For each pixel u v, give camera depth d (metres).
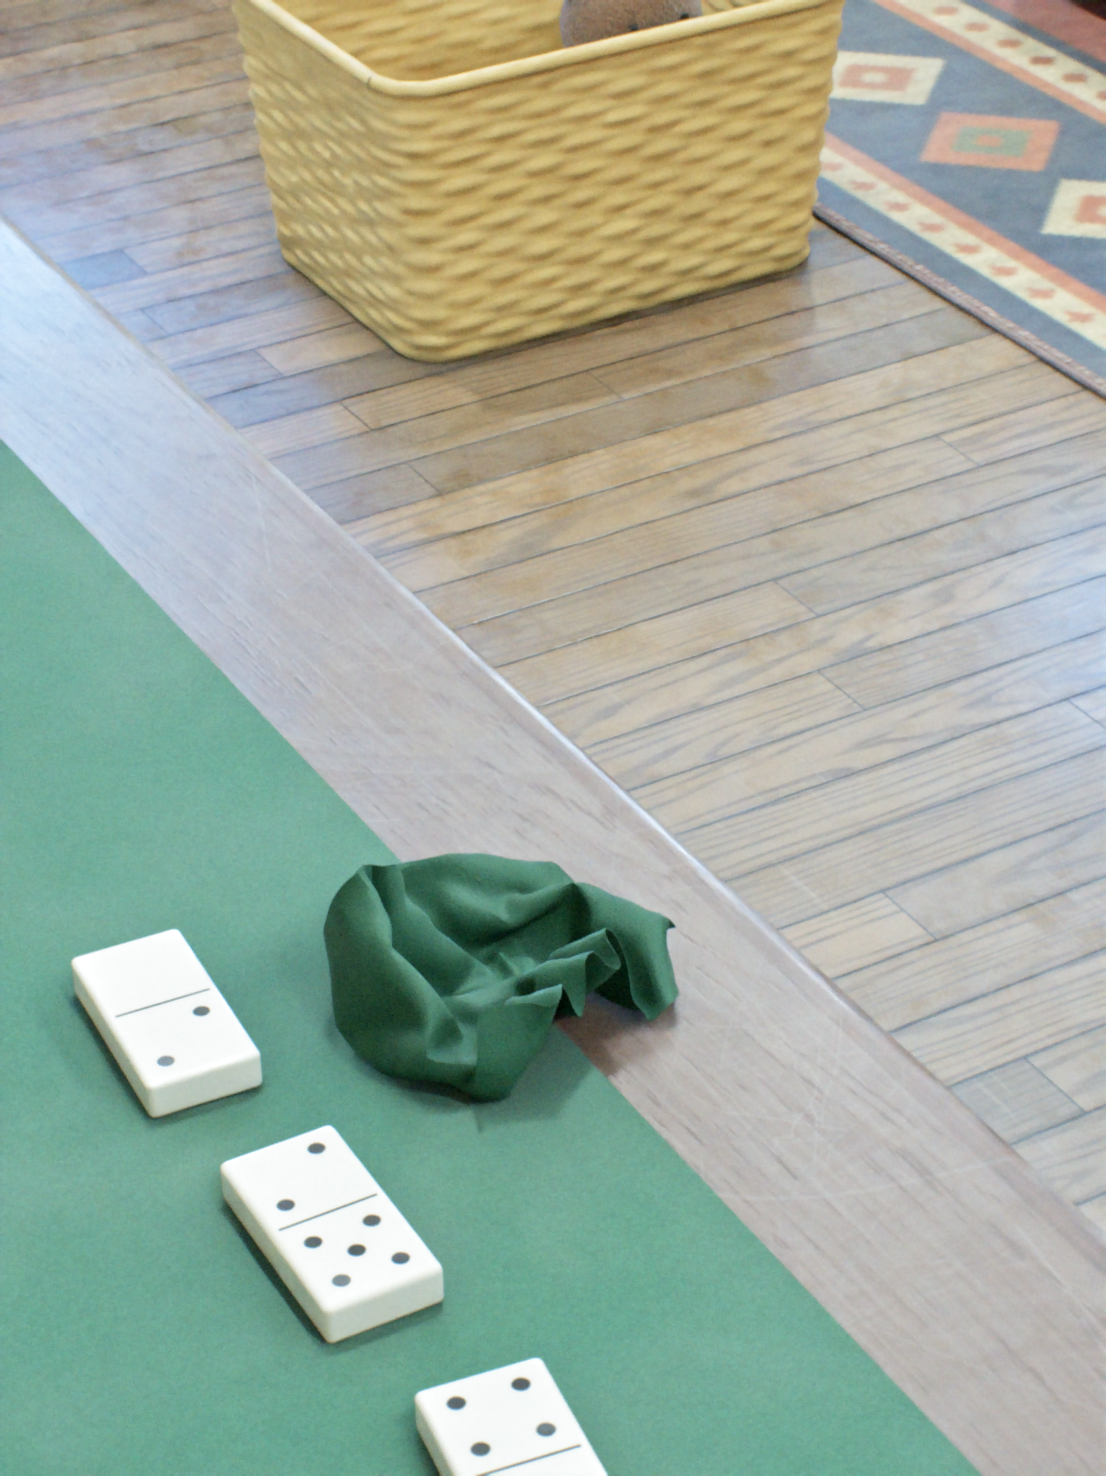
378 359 2.615
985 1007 1.907
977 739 2.141
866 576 2.316
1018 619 2.263
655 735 2.154
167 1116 0.667
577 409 2.536
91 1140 0.661
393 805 0.759
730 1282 0.622
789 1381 0.600
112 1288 0.625
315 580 0.845
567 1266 0.627
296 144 2.650
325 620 0.828
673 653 2.238
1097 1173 1.785
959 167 2.882
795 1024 0.688
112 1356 0.610
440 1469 0.580
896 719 2.163
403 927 0.680
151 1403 0.599
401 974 0.666
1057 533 2.360
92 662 0.812
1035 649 2.230
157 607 0.833
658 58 2.549
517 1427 0.579
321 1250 0.619
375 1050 0.676
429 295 2.567
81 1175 0.652
